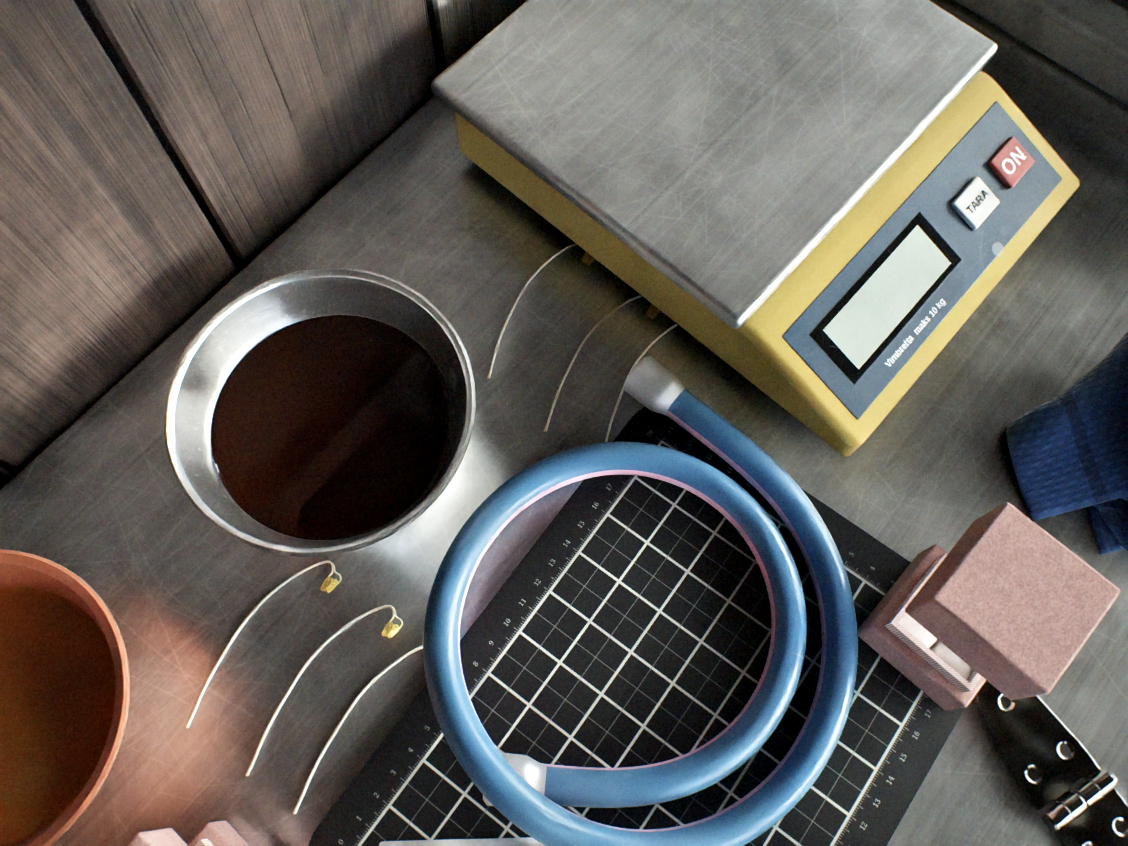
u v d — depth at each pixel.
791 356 0.483
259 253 0.568
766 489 0.492
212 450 0.487
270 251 0.559
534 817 0.414
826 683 0.458
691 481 0.493
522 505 0.490
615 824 0.449
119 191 0.447
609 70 0.519
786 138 0.504
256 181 0.523
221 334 0.489
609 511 0.503
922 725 0.466
